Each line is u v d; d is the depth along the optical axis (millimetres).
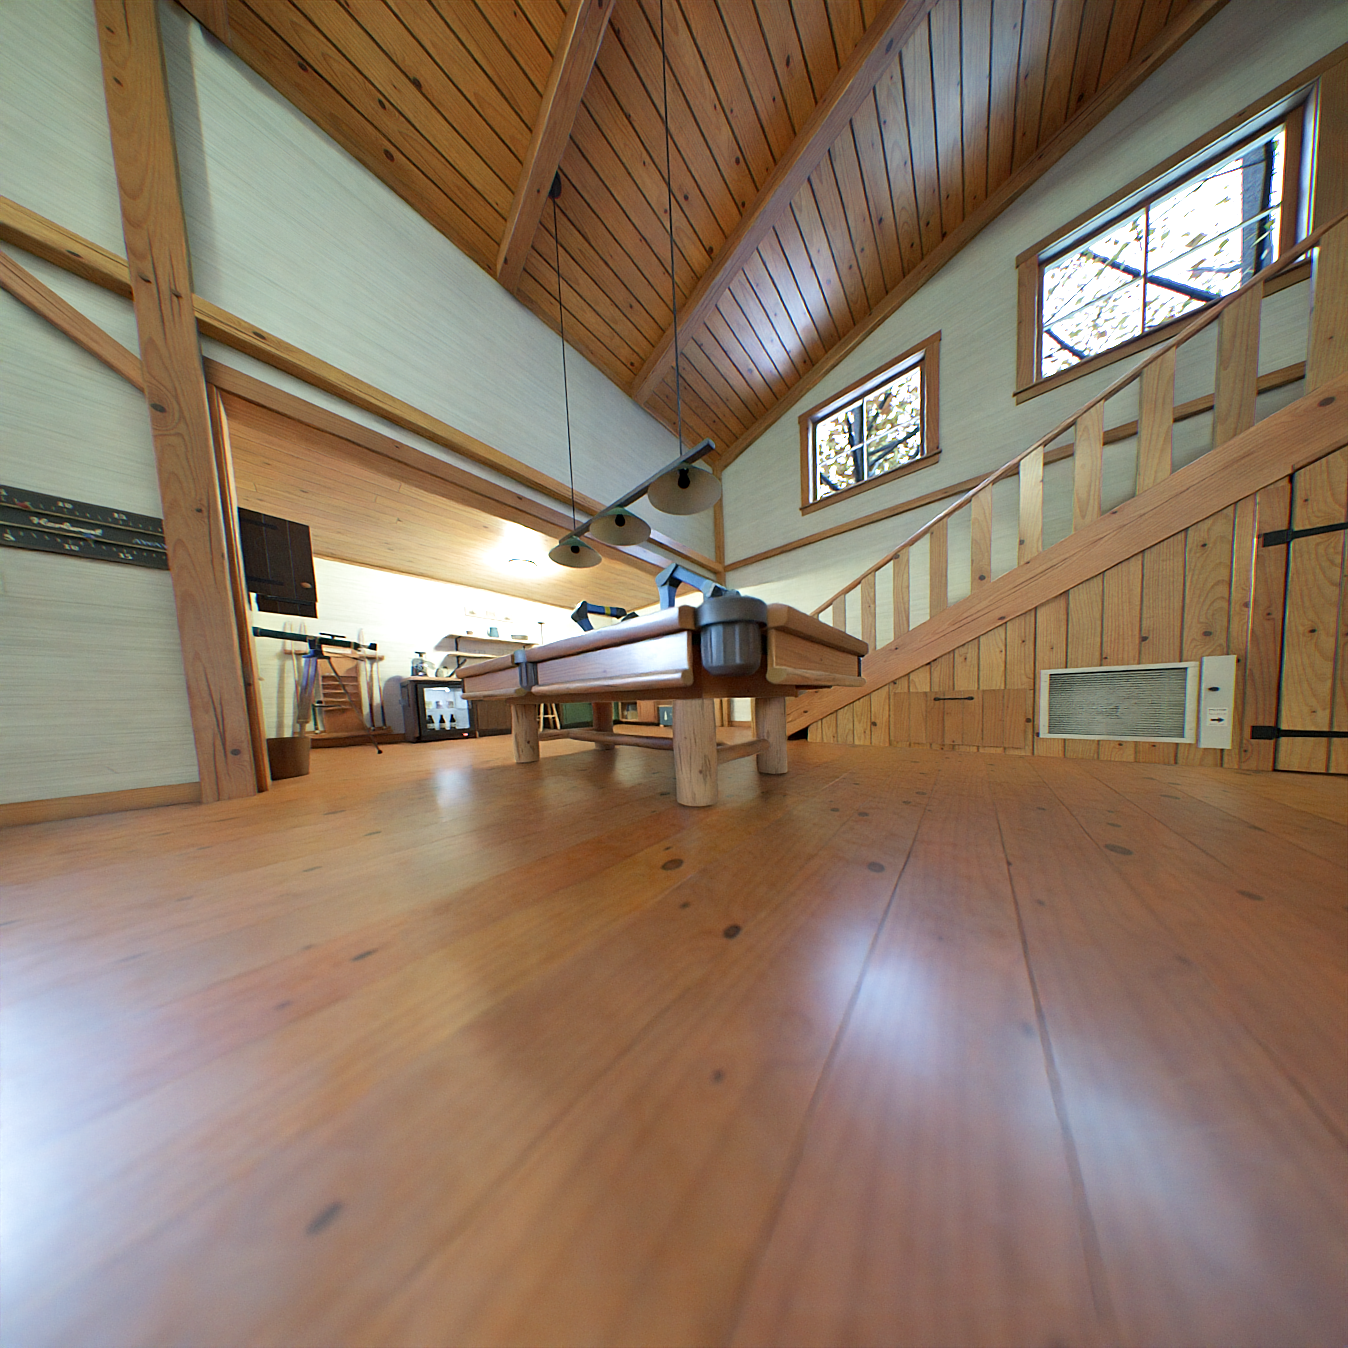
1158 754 1601
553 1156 271
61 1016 410
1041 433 2396
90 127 1226
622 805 1181
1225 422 1419
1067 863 705
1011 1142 272
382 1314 202
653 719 4738
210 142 1419
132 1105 314
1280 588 1360
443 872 739
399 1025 386
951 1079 317
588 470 2830
